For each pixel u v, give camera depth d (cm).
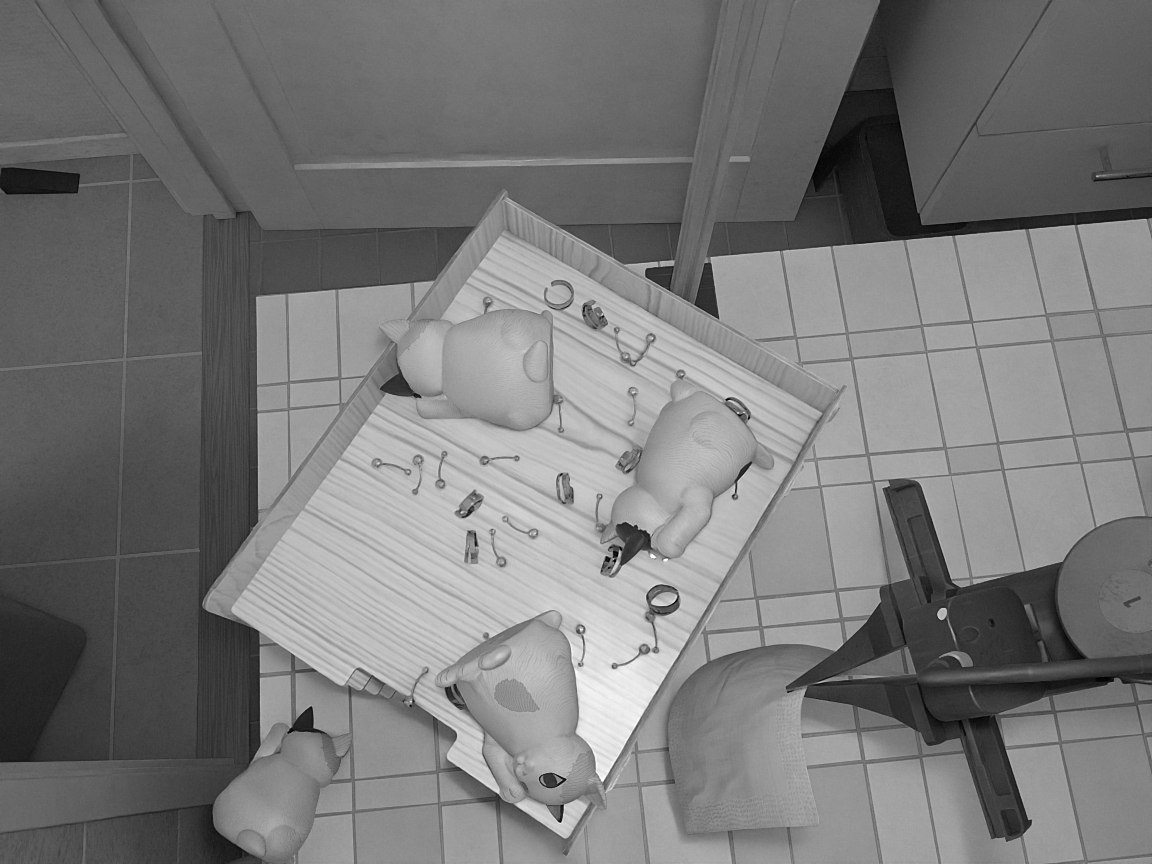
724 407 63.7
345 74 145.3
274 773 82.4
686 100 152.5
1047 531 92.2
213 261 186.5
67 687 166.4
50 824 95.0
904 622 44.7
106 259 186.8
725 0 59.5
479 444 70.4
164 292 185.0
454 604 67.5
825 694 54.9
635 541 63.8
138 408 179.1
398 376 68.5
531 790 59.9
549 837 85.5
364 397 68.4
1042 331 97.4
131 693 166.1
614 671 66.3
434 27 136.2
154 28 134.8
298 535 68.8
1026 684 43.6
